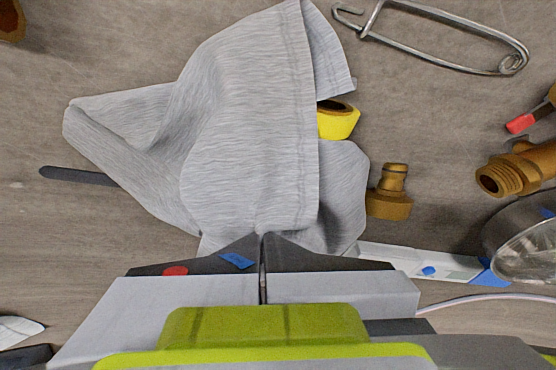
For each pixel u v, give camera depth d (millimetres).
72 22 150
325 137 167
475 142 215
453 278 298
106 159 193
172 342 51
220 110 144
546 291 365
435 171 230
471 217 269
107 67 164
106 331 67
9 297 292
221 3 148
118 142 189
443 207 257
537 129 212
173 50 161
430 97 190
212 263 99
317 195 158
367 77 179
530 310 396
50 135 187
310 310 58
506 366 62
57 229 240
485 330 431
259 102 148
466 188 245
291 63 151
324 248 208
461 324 415
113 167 197
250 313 58
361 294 80
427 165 226
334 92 154
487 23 165
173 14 150
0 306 299
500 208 264
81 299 306
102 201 224
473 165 229
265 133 150
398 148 214
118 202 226
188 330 53
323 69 158
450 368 60
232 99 142
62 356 62
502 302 380
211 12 150
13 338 324
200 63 157
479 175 202
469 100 193
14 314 310
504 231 237
